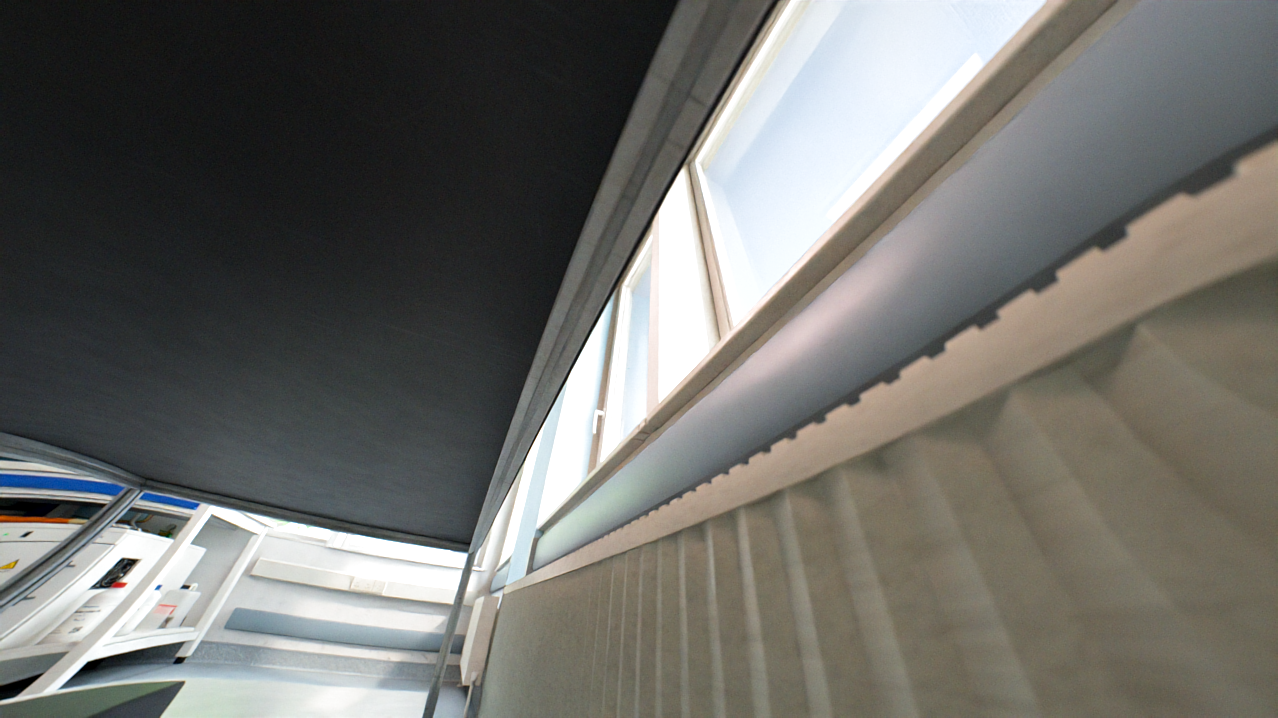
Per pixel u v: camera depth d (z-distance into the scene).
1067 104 0.163
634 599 0.270
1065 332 0.084
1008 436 0.092
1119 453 0.070
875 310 0.256
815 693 0.117
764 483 0.177
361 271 0.254
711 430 0.419
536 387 0.325
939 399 0.112
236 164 0.183
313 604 2.017
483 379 0.369
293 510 0.960
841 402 0.272
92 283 0.255
